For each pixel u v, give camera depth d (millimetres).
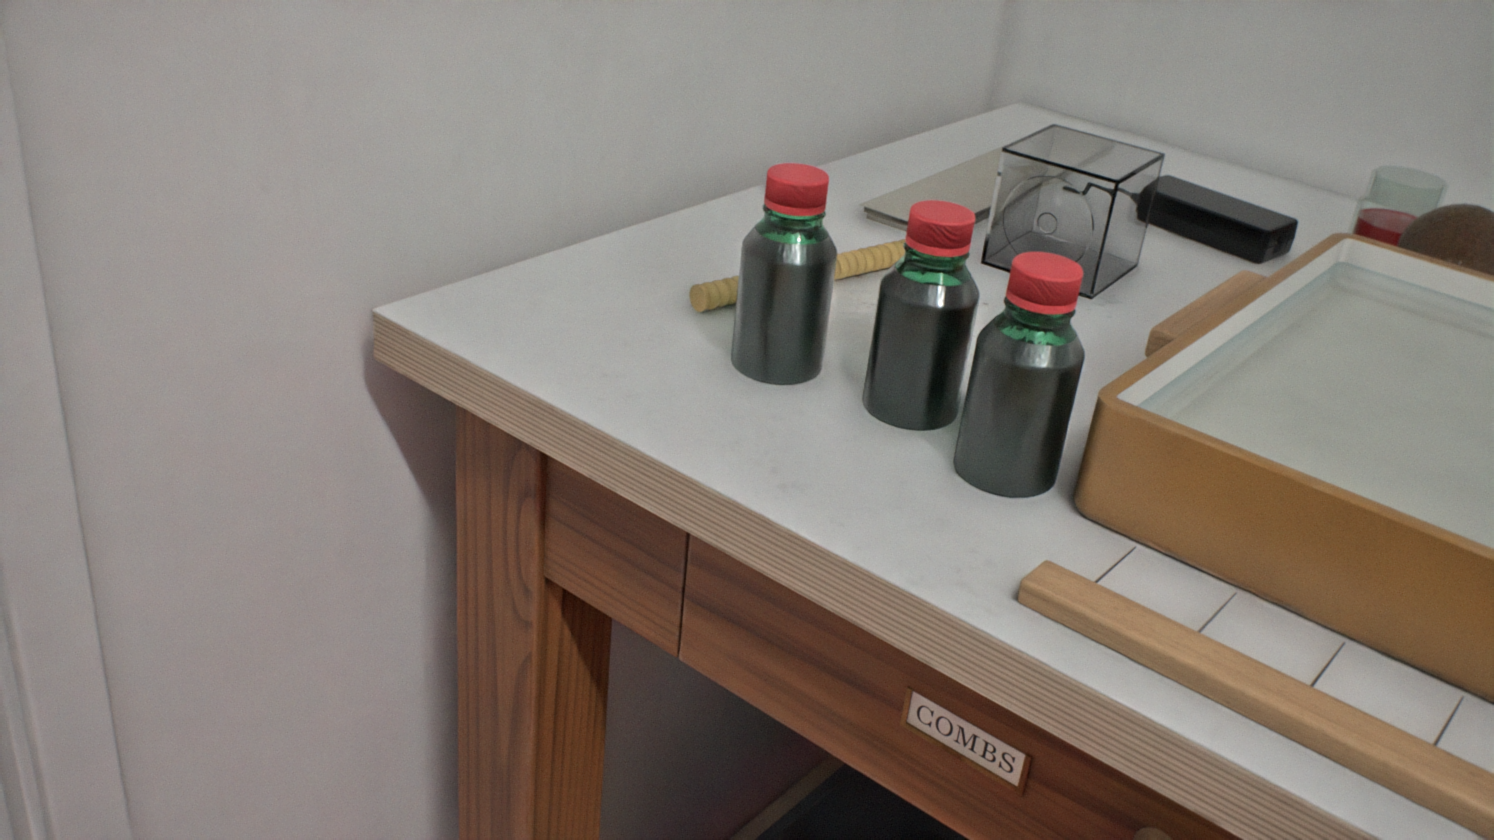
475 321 741
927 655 567
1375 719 498
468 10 756
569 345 727
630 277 812
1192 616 565
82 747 721
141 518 715
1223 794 497
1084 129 1176
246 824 858
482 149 802
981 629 544
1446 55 1011
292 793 880
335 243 745
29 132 597
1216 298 719
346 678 879
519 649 812
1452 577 523
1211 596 579
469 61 770
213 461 737
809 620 654
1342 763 491
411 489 861
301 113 699
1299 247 967
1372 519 536
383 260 776
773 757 1418
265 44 669
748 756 1372
